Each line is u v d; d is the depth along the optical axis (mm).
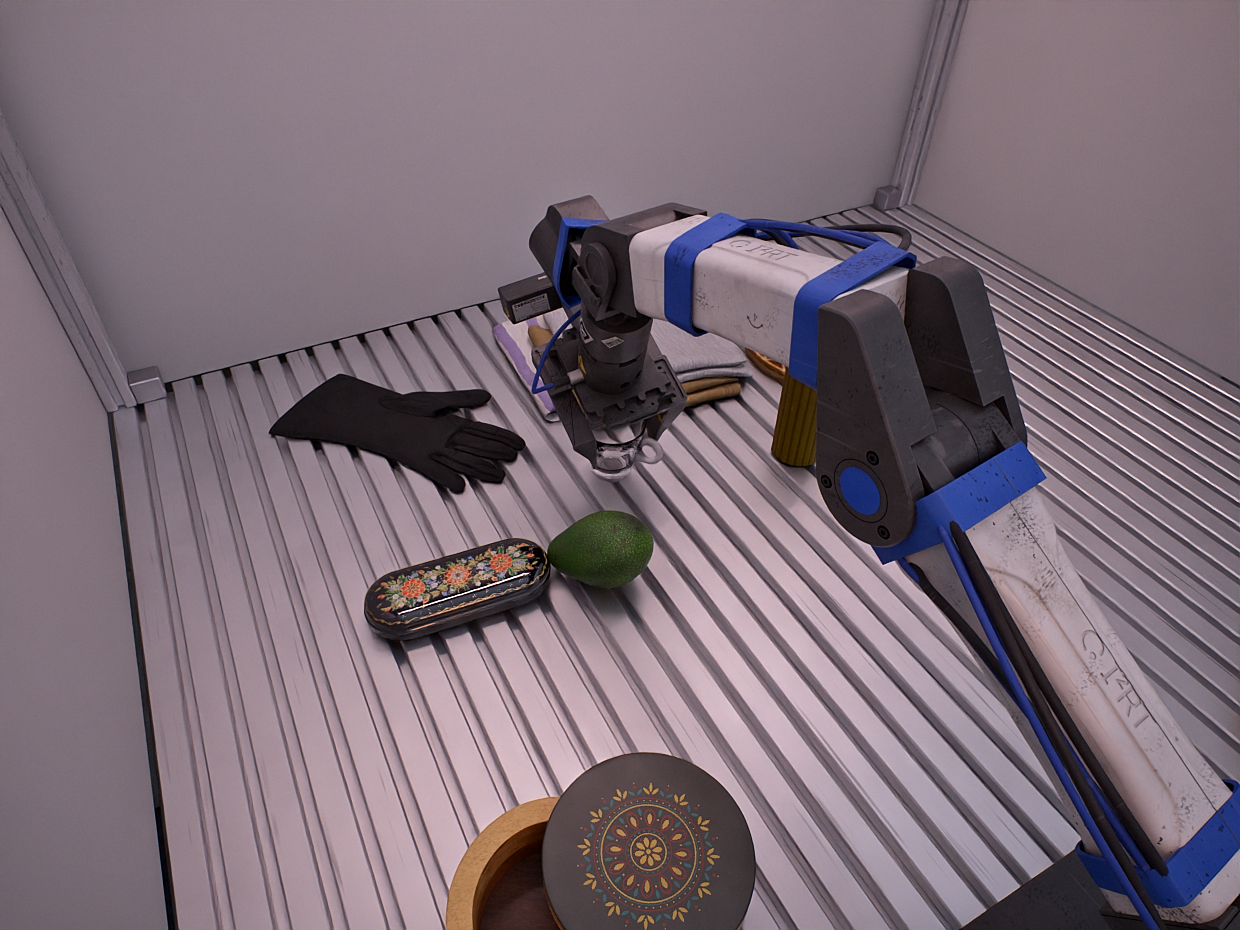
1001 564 388
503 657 668
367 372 952
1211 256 941
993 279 1144
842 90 1139
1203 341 978
